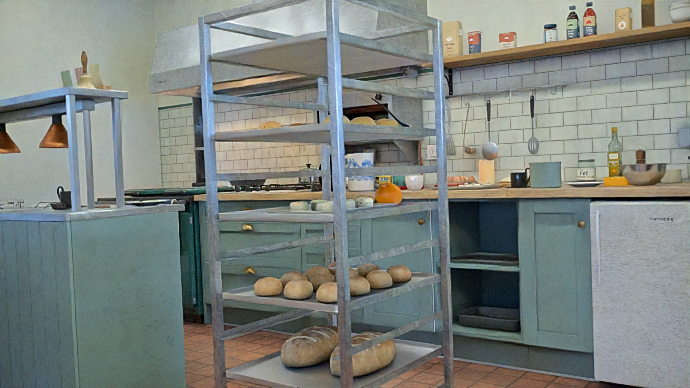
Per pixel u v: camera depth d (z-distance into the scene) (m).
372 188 3.810
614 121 3.452
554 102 3.635
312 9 3.953
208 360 3.670
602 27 3.473
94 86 2.838
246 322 4.421
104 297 2.621
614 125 3.453
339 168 1.646
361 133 1.861
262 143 4.966
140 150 5.536
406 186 3.657
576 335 3.049
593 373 3.067
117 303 2.668
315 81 4.627
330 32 1.640
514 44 3.618
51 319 2.596
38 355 2.670
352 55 1.934
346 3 3.797
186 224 4.523
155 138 5.661
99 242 2.606
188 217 4.512
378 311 3.706
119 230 2.680
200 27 1.922
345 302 1.659
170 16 5.536
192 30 4.623
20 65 4.720
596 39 3.265
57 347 2.580
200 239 4.558
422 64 3.855
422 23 2.018
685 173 3.265
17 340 2.766
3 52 4.624
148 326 2.788
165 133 5.637
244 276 4.330
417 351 2.138
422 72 4.115
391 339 2.033
